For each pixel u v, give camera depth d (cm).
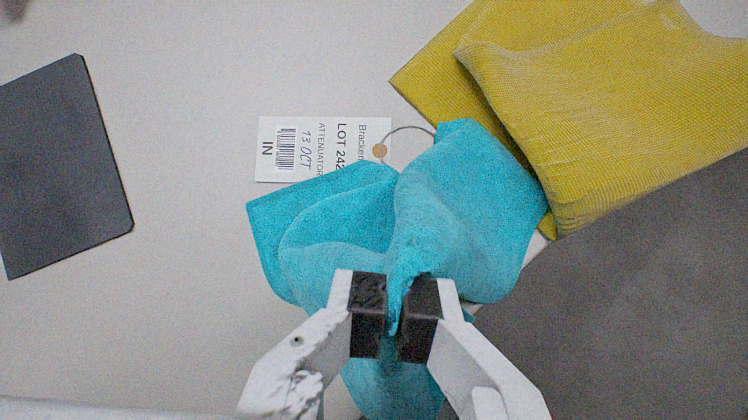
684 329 100.7
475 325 105.9
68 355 21.7
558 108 18.1
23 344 22.1
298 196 20.9
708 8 20.1
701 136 16.7
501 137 20.2
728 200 102.5
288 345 6.6
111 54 23.2
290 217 20.9
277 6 22.4
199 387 20.9
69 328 21.9
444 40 20.9
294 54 22.1
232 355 20.9
